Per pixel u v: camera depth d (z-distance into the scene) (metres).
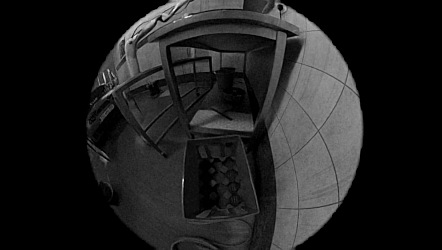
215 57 1.749
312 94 0.158
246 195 0.377
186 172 0.360
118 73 1.480
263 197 0.380
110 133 0.846
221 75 0.964
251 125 0.648
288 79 0.280
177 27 0.123
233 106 0.831
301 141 0.214
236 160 0.607
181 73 2.117
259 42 0.368
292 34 0.105
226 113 0.748
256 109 0.862
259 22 0.110
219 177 0.605
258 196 0.451
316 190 0.094
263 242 0.130
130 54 0.175
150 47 1.237
